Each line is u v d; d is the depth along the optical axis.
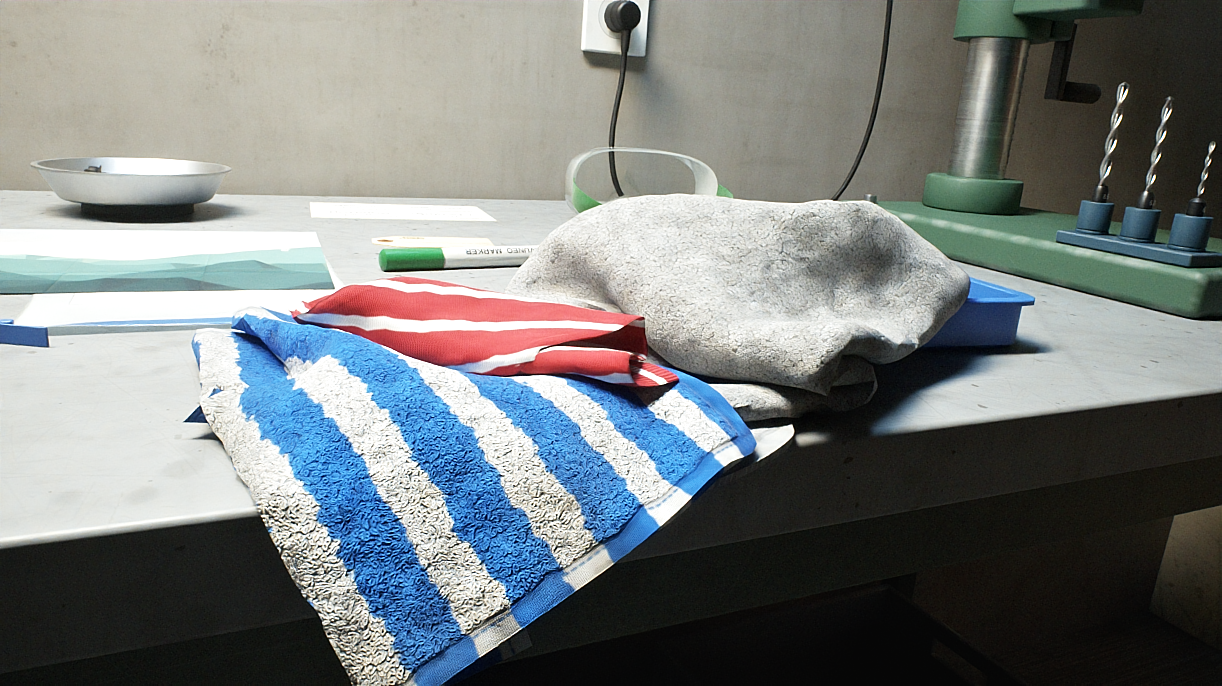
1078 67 1.363
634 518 0.263
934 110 1.264
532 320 0.325
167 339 0.391
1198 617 1.810
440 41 0.945
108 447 0.275
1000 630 1.695
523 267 0.400
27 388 0.320
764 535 0.328
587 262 0.380
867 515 0.349
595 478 0.267
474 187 1.006
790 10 1.118
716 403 0.305
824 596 1.453
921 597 1.563
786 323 0.329
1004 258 0.734
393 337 0.314
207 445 0.282
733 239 0.372
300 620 0.283
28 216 0.678
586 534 0.258
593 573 0.253
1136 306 0.634
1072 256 0.675
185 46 0.845
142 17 0.824
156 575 0.236
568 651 1.254
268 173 0.909
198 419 0.285
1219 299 0.600
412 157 0.967
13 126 0.805
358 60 0.915
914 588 1.548
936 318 0.407
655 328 0.351
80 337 0.385
